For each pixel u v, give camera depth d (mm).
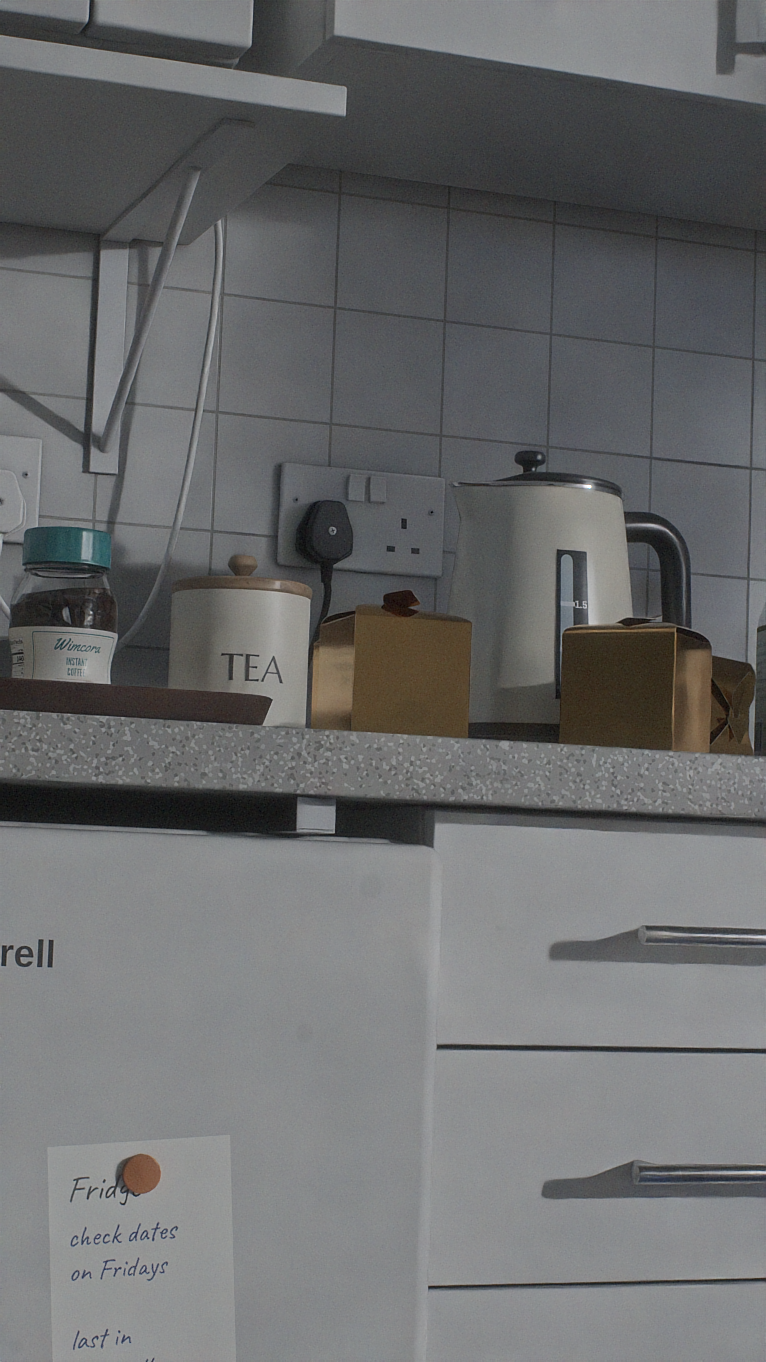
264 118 1752
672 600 1955
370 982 1465
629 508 2232
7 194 1968
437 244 2186
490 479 2188
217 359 2109
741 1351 1581
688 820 1616
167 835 1437
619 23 1901
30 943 1398
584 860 1567
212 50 1723
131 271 2089
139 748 1431
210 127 1777
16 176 1917
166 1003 1422
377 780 1480
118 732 1428
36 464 2041
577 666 1611
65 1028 1401
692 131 2012
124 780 1427
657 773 1543
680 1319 1568
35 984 1397
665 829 1588
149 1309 1405
